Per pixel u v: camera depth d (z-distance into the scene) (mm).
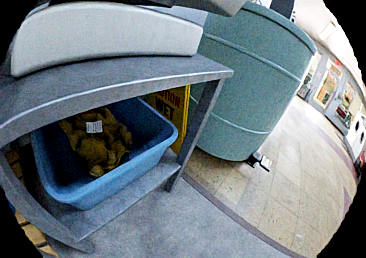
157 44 211
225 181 790
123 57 188
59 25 90
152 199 603
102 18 124
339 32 1382
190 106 785
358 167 1712
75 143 340
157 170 484
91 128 378
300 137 1658
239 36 490
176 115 615
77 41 119
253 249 486
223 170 854
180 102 554
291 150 1293
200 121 408
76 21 103
